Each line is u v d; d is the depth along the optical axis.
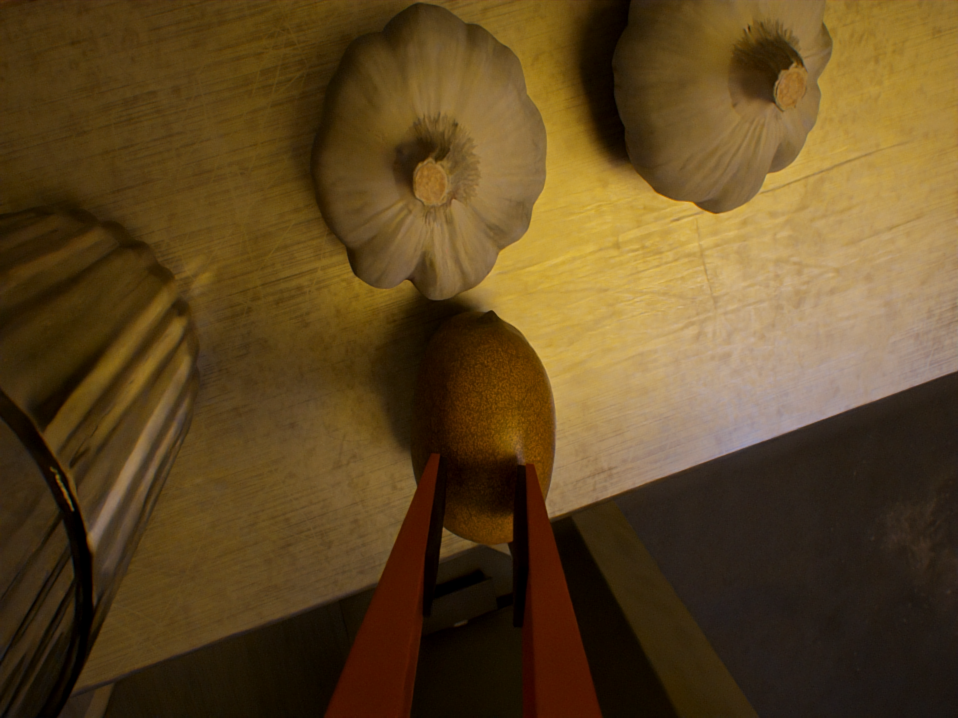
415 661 0.133
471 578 1.265
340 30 0.186
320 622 0.969
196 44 0.180
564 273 0.213
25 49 0.173
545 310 0.215
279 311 0.199
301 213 0.194
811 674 1.476
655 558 1.332
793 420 0.242
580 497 0.232
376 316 0.205
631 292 0.219
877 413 1.355
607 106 0.204
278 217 0.193
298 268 0.198
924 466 1.407
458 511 0.176
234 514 0.210
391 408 0.212
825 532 1.397
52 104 0.177
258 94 0.185
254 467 0.208
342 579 0.222
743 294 0.227
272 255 0.195
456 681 1.131
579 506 0.233
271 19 0.182
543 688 0.111
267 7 0.181
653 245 0.217
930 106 0.224
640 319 0.222
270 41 0.183
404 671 0.111
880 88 0.219
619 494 0.235
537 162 0.171
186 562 0.211
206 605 0.215
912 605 1.487
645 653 0.567
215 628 0.218
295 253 0.196
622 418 0.228
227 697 0.531
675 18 0.166
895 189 0.229
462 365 0.173
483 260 0.170
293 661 0.765
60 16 0.173
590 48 0.199
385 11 0.187
